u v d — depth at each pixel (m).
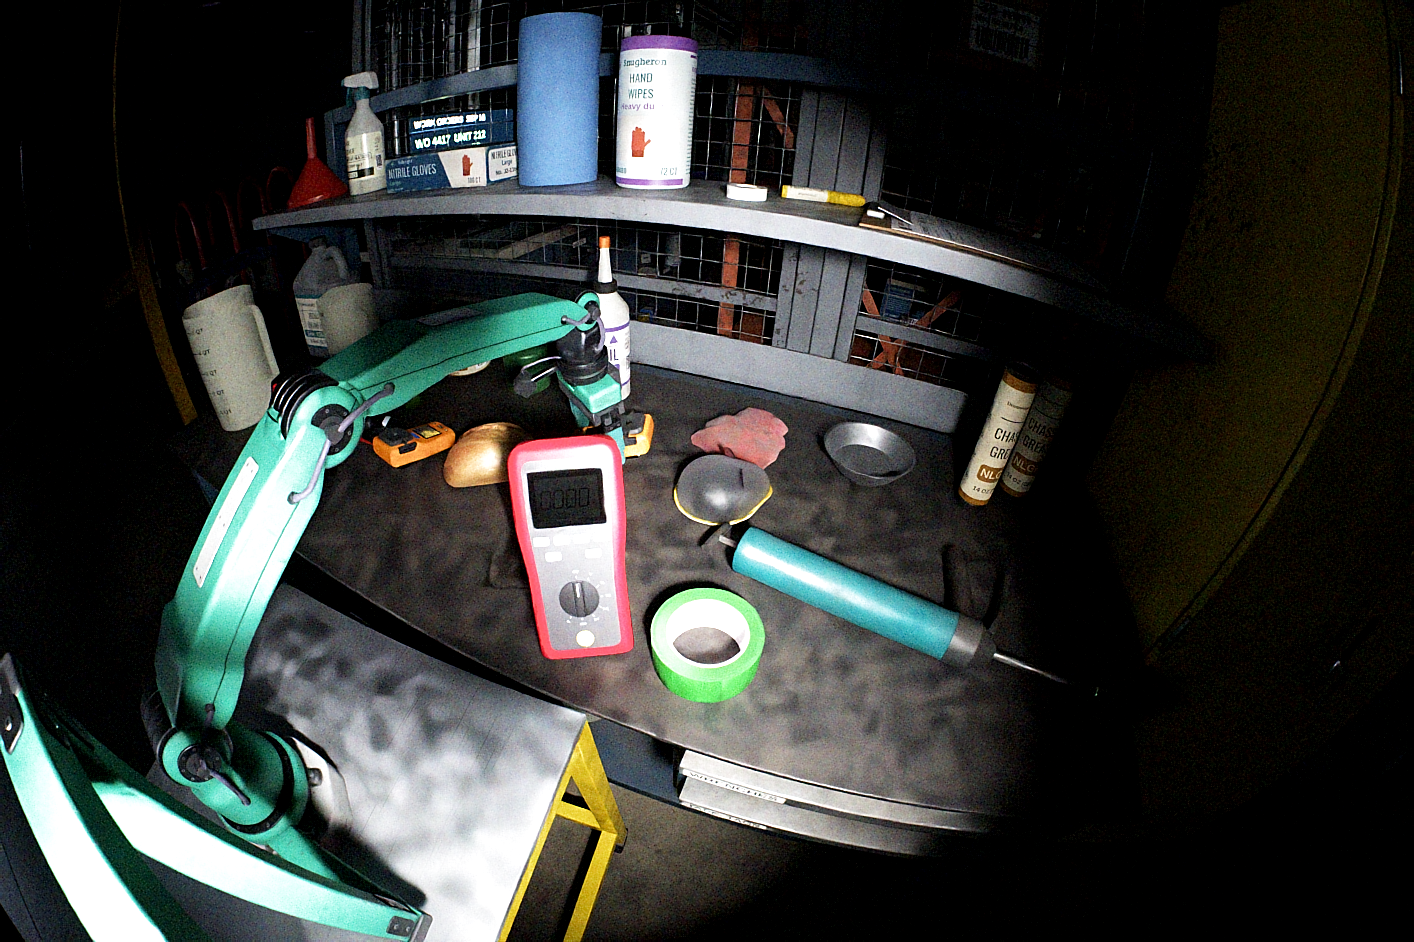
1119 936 0.673
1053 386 0.639
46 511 1.255
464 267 1.216
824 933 0.847
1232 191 0.415
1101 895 0.800
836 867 0.990
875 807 0.438
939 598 0.596
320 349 0.988
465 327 0.436
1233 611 0.421
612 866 0.966
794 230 0.534
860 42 0.682
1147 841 0.893
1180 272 0.580
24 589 0.812
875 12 0.639
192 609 0.253
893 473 0.774
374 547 0.582
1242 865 0.677
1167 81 2.614
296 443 0.306
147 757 0.731
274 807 0.302
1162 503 0.582
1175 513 0.544
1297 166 0.263
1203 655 0.471
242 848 0.134
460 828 0.427
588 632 0.473
